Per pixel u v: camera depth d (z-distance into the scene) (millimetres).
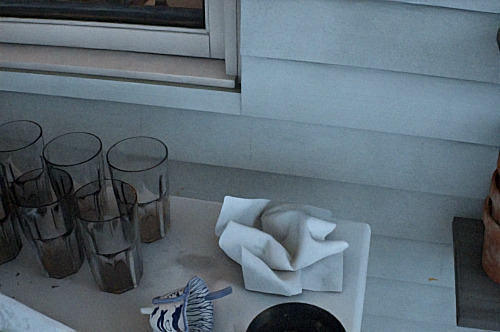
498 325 859
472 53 897
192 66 1087
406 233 1127
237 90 1048
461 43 894
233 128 1079
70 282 765
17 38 1170
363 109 996
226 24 1006
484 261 935
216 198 1178
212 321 712
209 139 1101
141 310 675
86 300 741
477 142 980
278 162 1095
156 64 1095
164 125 1106
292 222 806
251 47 971
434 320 1249
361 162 1059
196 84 1064
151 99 1074
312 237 763
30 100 1142
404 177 1056
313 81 990
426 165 1035
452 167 1026
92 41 1139
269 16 938
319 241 755
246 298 747
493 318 864
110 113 1118
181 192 1189
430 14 883
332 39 936
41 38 1158
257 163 1105
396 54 925
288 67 987
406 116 986
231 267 791
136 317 721
